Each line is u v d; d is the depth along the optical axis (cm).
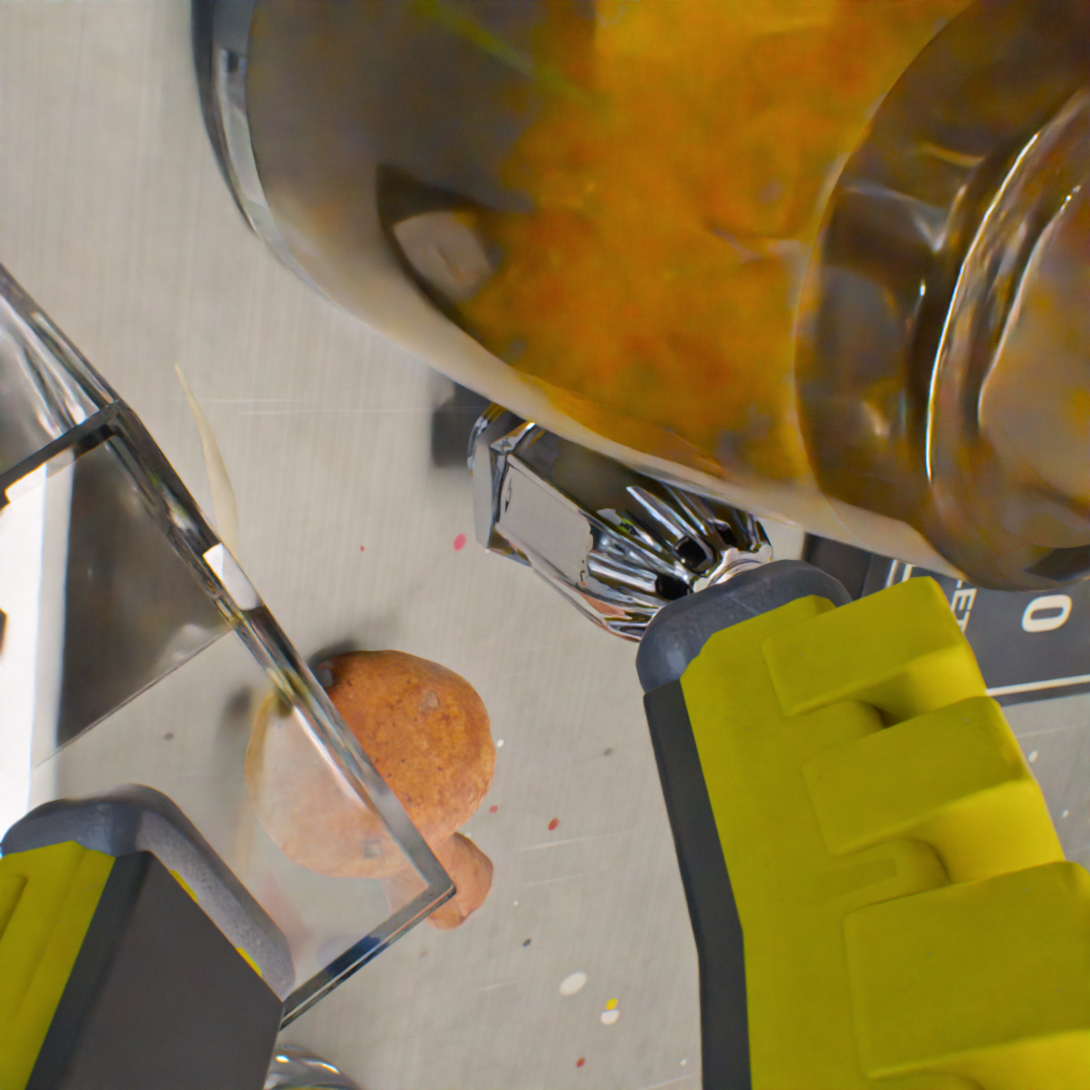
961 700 8.4
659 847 32.1
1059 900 7.2
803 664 9.1
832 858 8.0
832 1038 7.2
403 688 25.1
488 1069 32.2
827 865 8.0
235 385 23.4
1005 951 7.1
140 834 10.8
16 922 10.4
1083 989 6.9
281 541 24.9
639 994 33.7
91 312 21.9
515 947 31.2
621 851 31.6
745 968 7.9
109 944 10.1
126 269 21.9
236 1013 11.1
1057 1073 6.9
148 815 10.9
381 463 25.2
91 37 20.5
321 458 24.6
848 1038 7.2
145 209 21.7
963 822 7.9
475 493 24.7
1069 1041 6.7
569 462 23.1
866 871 7.9
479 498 24.6
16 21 19.9
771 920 7.9
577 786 30.3
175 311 22.5
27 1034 9.7
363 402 24.6
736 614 9.7
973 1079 6.9
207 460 23.7
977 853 8.1
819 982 7.5
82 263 21.6
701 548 21.7
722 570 21.2
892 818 8.0
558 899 31.3
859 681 8.8
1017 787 7.9
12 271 21.2
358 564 25.8
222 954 11.1
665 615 9.9
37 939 10.2
